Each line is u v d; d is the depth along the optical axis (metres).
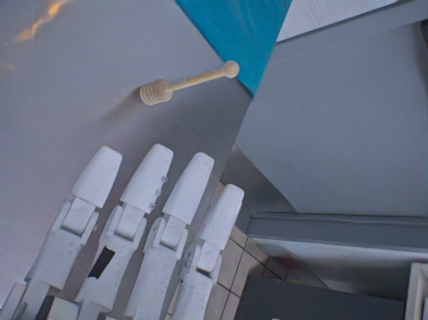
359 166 1.235
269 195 1.651
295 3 0.697
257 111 1.184
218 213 0.176
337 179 1.349
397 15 0.636
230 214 0.178
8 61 0.270
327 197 1.484
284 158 1.358
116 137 0.331
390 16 0.642
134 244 0.158
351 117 1.054
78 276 0.298
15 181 0.268
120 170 0.332
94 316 0.138
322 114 1.087
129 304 0.151
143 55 0.359
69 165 0.298
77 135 0.305
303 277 2.102
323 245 1.637
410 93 0.911
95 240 0.310
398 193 1.285
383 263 1.568
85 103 0.312
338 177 1.335
